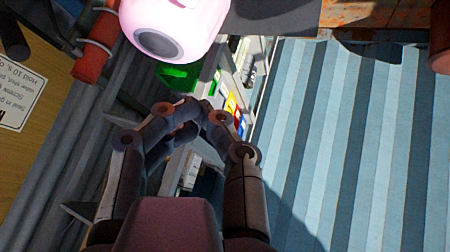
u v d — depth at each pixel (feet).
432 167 3.933
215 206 5.151
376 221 4.001
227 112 0.556
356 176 4.305
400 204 4.007
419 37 4.713
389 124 4.441
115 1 2.078
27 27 2.204
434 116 4.170
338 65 5.178
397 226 3.921
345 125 4.770
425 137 4.137
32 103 2.231
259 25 1.912
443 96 4.224
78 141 3.162
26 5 2.292
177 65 2.932
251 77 4.949
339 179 4.476
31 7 2.370
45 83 2.303
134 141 0.434
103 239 0.302
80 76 2.076
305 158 4.732
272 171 4.970
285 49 5.790
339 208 4.298
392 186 4.134
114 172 0.389
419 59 4.678
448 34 3.704
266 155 5.049
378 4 4.585
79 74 1.902
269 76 5.777
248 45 4.275
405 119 4.415
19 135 2.185
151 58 3.600
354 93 4.922
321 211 4.404
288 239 4.350
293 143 5.033
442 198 3.751
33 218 2.767
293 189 4.638
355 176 4.316
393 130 4.415
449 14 3.803
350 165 4.447
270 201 4.800
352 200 4.202
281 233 4.468
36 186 2.730
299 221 4.385
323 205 4.426
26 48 0.988
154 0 1.111
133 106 3.706
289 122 5.225
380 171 4.215
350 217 4.123
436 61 3.817
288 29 1.841
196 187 5.383
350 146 4.579
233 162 0.444
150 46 1.374
